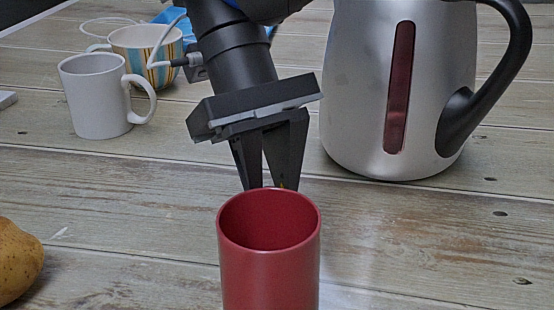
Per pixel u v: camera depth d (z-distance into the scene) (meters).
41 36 1.076
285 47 1.012
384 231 0.538
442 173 0.628
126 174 0.636
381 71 0.537
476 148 0.676
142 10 1.235
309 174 0.630
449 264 0.497
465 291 0.468
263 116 0.407
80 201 0.591
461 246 0.518
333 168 0.640
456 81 0.549
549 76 0.865
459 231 0.537
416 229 0.540
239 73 0.419
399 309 0.451
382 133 0.564
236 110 0.404
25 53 0.993
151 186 0.613
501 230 0.539
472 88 0.581
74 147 0.694
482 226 0.544
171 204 0.583
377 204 0.577
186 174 0.634
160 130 0.731
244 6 0.404
